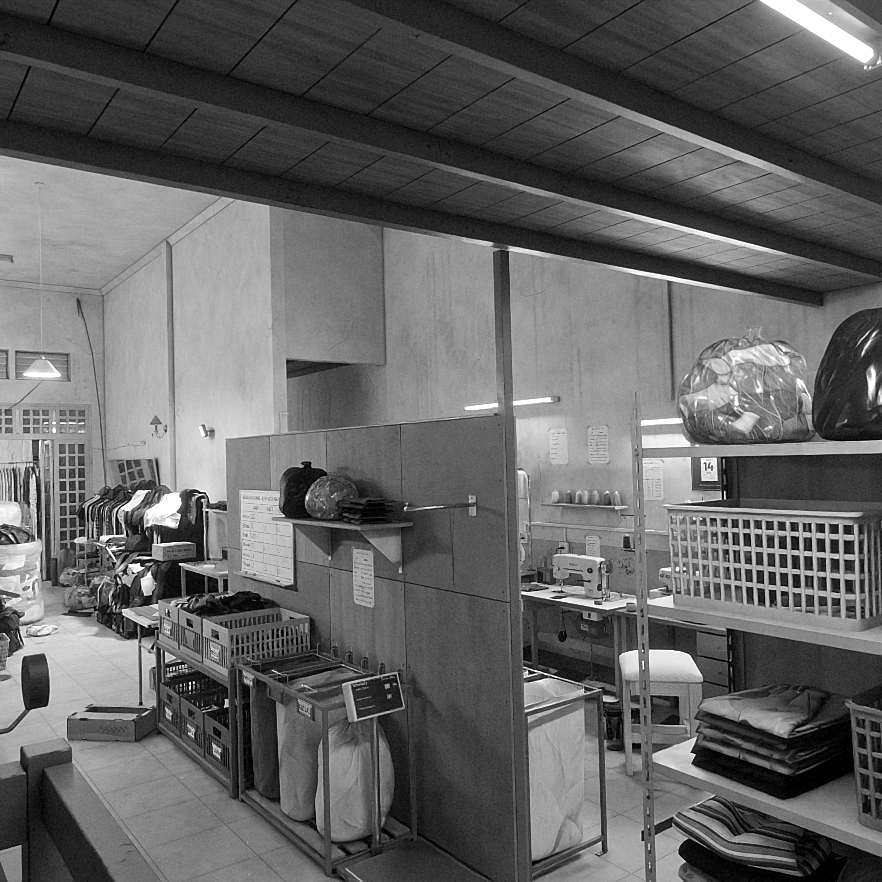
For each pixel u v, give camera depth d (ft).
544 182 8.391
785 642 7.548
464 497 11.302
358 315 27.904
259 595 16.597
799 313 16.021
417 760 12.302
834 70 6.430
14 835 3.548
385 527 12.030
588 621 18.917
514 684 10.586
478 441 11.039
